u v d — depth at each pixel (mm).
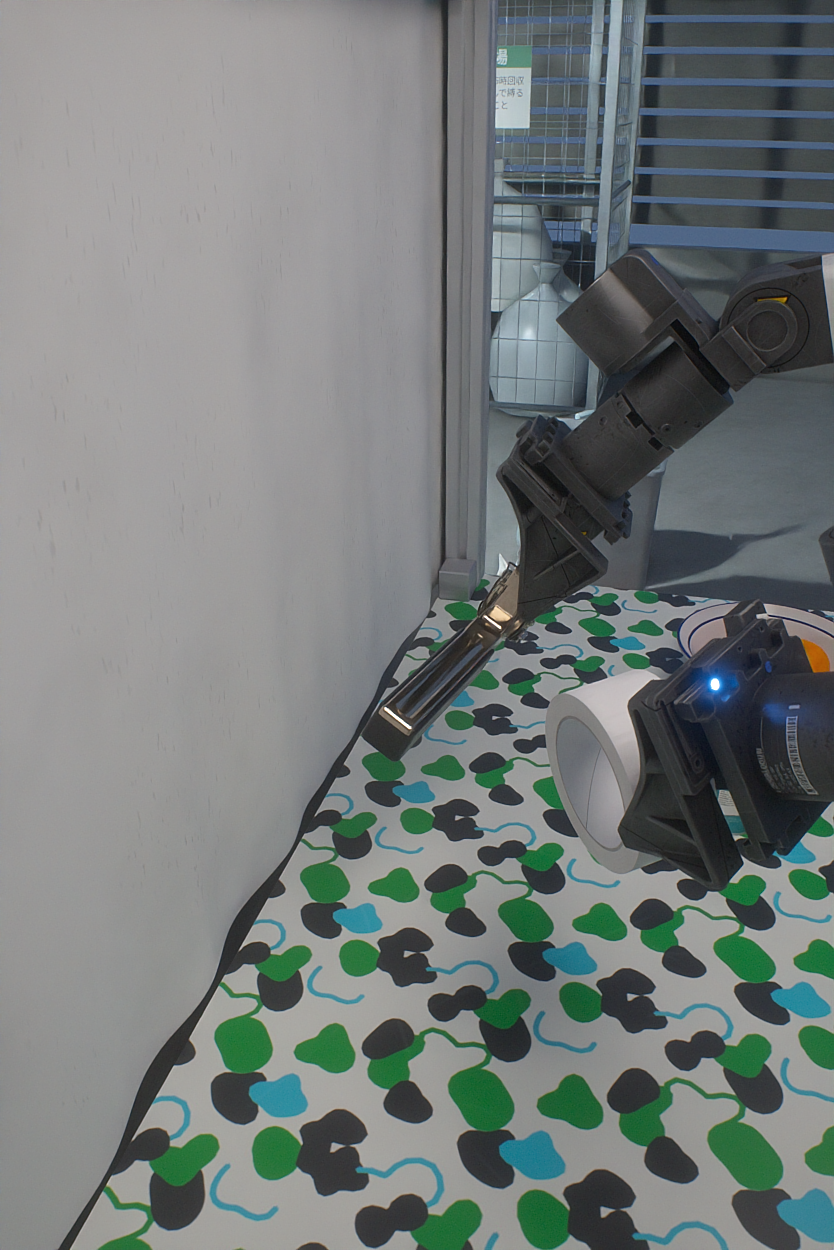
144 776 550
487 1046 622
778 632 466
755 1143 559
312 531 765
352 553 865
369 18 755
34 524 435
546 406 4228
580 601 1161
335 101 703
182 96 505
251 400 624
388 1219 524
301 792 814
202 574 603
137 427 499
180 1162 553
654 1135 565
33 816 448
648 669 1025
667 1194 534
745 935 701
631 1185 539
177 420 550
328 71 683
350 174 751
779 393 4733
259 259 619
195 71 511
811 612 1023
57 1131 494
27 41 382
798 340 604
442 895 741
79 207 428
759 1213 523
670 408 652
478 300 1040
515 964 681
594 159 4648
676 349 650
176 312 533
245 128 576
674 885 747
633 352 645
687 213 4787
